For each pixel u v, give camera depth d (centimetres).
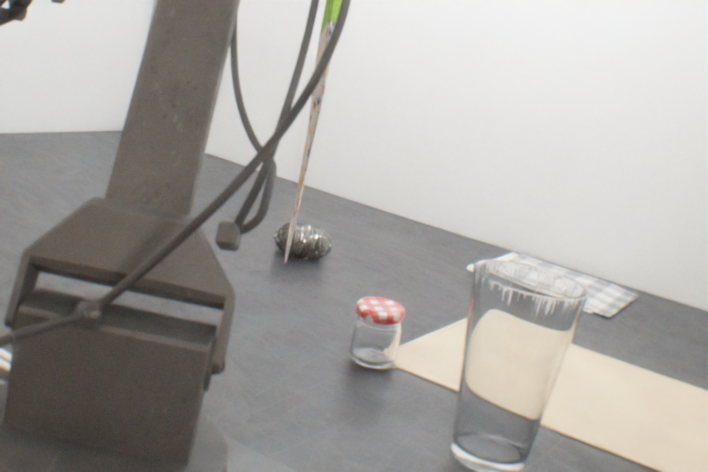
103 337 42.7
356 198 162.5
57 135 168.2
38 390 43.0
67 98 171.7
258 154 42.7
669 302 133.1
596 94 141.8
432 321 106.1
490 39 151.1
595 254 140.8
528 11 147.9
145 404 42.9
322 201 157.7
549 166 145.1
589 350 105.0
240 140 175.7
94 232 44.7
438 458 72.4
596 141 141.5
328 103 166.2
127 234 44.8
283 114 48.1
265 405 76.3
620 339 111.6
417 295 115.0
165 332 43.5
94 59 175.4
